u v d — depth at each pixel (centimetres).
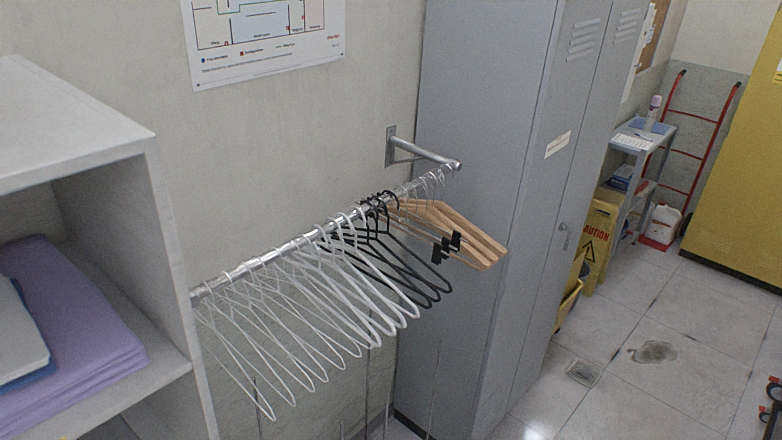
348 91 135.1
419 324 198.8
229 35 103.0
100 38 86.0
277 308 148.5
